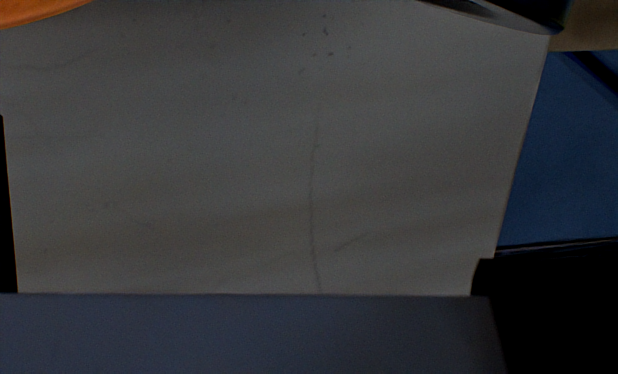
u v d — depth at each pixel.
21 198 0.320
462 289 0.387
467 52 0.349
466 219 0.375
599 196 1.637
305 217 0.354
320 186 0.351
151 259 0.342
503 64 0.355
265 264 0.356
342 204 0.357
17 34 0.301
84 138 0.319
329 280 0.367
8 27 0.277
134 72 0.316
